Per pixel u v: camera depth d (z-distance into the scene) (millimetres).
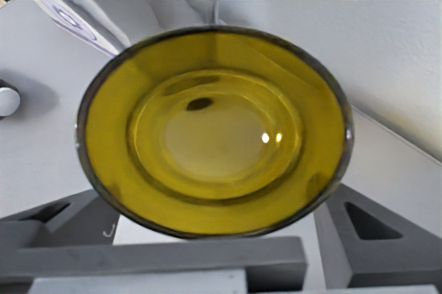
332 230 105
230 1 262
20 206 229
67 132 242
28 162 238
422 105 212
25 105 250
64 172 234
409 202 215
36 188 232
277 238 71
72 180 232
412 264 89
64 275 68
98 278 69
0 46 266
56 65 258
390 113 244
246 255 68
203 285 66
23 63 260
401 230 99
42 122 246
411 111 225
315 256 210
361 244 96
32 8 274
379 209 107
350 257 92
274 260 67
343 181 221
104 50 253
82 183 231
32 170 236
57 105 249
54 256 71
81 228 100
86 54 259
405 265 89
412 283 95
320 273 207
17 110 249
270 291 77
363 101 255
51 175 234
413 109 222
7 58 262
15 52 263
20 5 275
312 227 214
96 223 110
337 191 115
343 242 97
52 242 84
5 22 272
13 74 258
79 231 98
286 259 67
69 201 109
